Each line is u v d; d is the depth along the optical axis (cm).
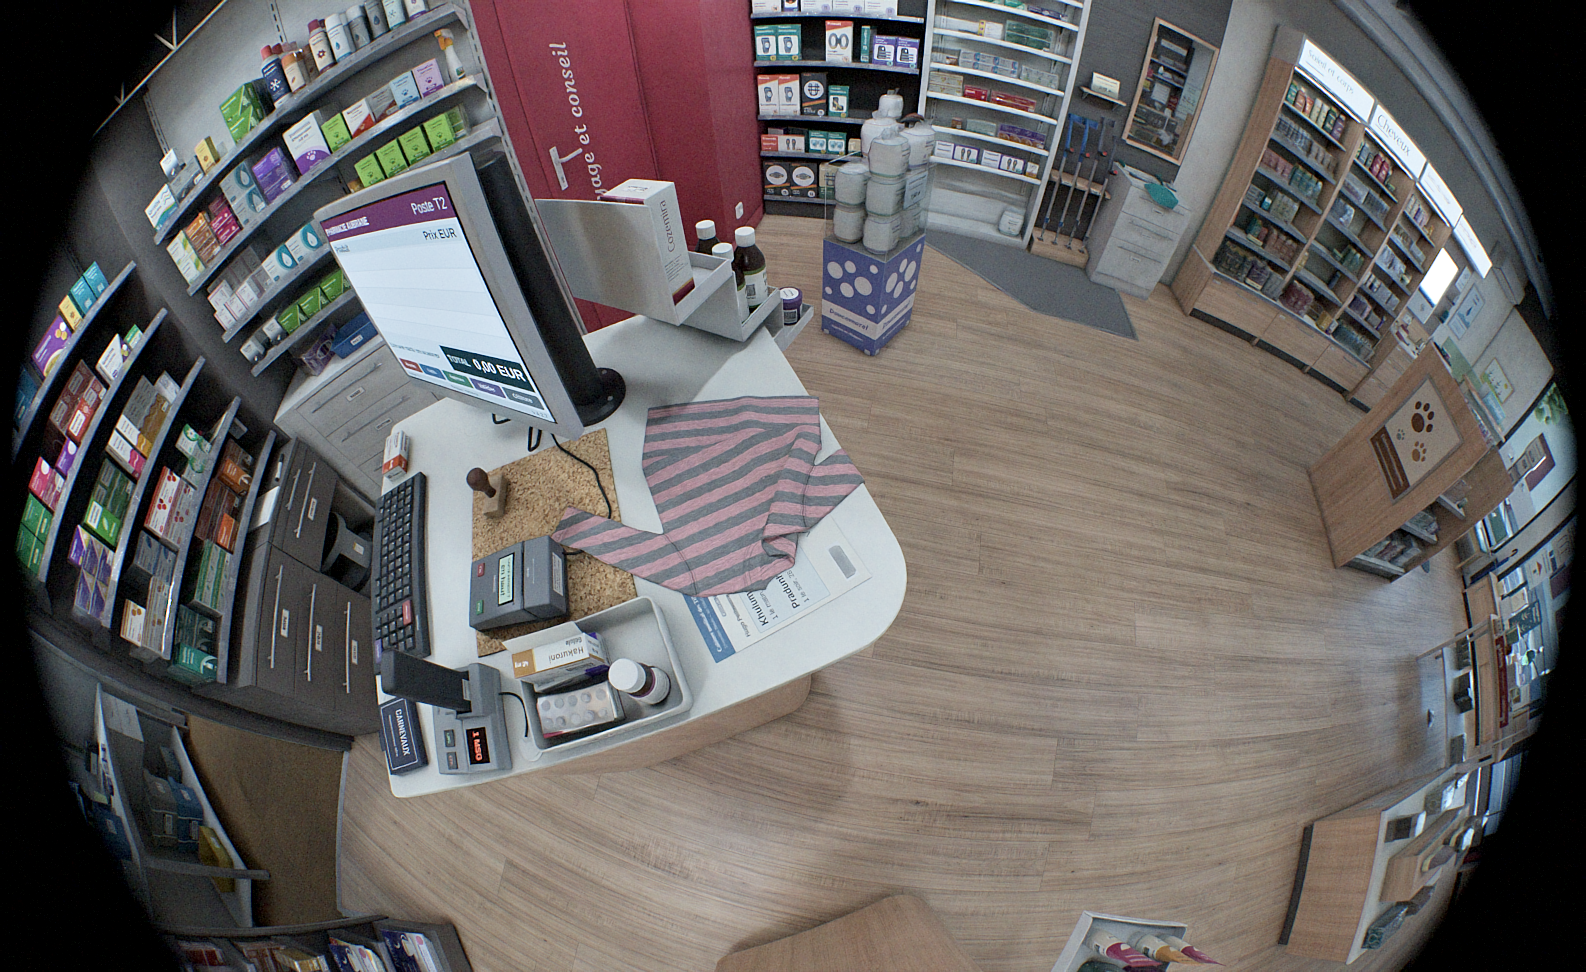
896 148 130.0
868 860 109.4
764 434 62.8
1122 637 140.7
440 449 66.5
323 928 44.9
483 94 93.5
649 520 58.5
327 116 56.0
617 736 44.3
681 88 170.8
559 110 130.4
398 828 101.8
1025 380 207.9
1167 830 98.9
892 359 215.3
